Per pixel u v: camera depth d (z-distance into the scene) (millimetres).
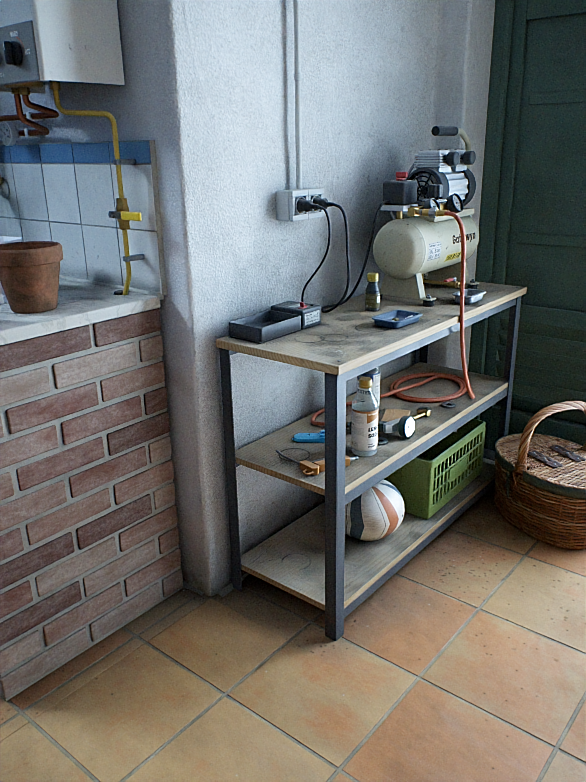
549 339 2477
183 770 1386
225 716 1515
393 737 1454
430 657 1677
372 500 1919
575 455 2197
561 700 1541
